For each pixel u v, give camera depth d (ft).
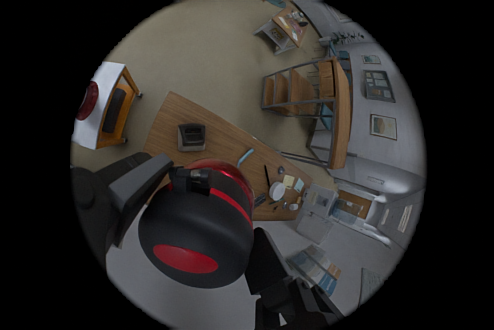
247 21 3.222
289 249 1.580
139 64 1.906
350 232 3.804
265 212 2.432
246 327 0.299
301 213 4.805
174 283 0.478
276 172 2.331
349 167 6.750
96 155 1.768
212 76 3.478
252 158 1.927
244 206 0.192
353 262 1.308
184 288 0.480
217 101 3.853
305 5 3.471
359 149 4.848
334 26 4.479
